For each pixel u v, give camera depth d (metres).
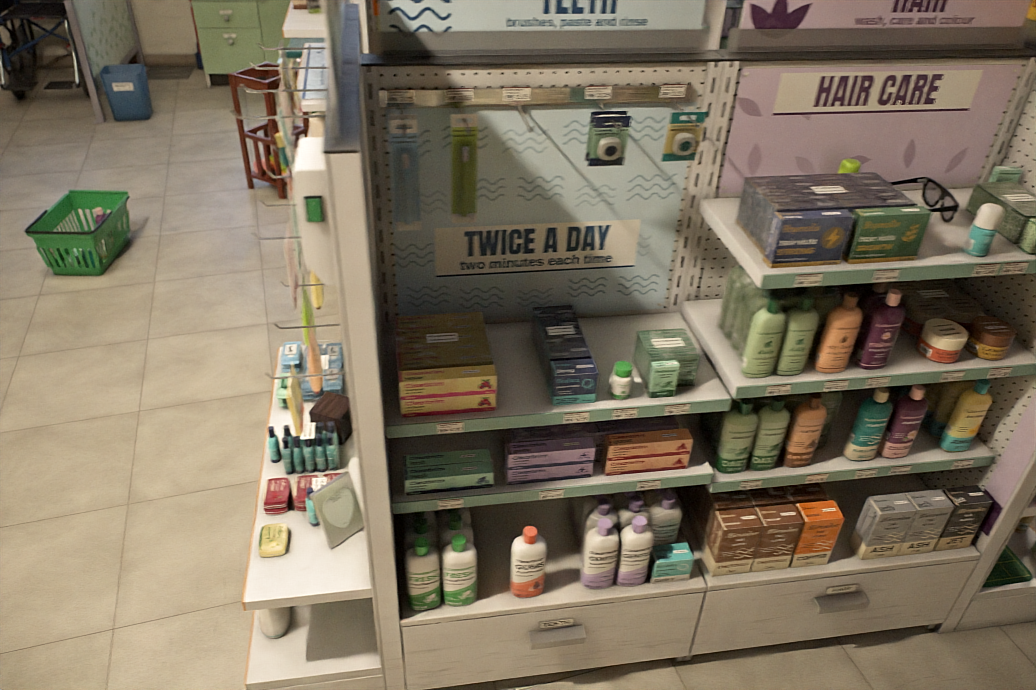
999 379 1.839
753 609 1.904
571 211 1.688
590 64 1.515
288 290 3.420
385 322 1.768
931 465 1.840
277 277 3.506
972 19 1.626
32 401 2.768
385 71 1.462
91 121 4.990
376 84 1.468
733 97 1.599
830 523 1.796
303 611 1.919
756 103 1.614
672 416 1.755
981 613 2.083
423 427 1.530
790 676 1.994
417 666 1.821
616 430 1.711
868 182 1.563
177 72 5.848
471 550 1.680
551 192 1.655
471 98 1.506
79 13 4.727
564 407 1.578
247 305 3.313
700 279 1.843
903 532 1.859
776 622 1.952
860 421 1.768
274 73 4.078
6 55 5.102
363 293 1.239
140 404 2.773
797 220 1.421
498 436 1.815
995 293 1.834
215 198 4.139
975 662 2.043
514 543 1.705
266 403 2.799
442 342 1.595
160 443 2.615
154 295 3.353
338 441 1.947
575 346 1.620
